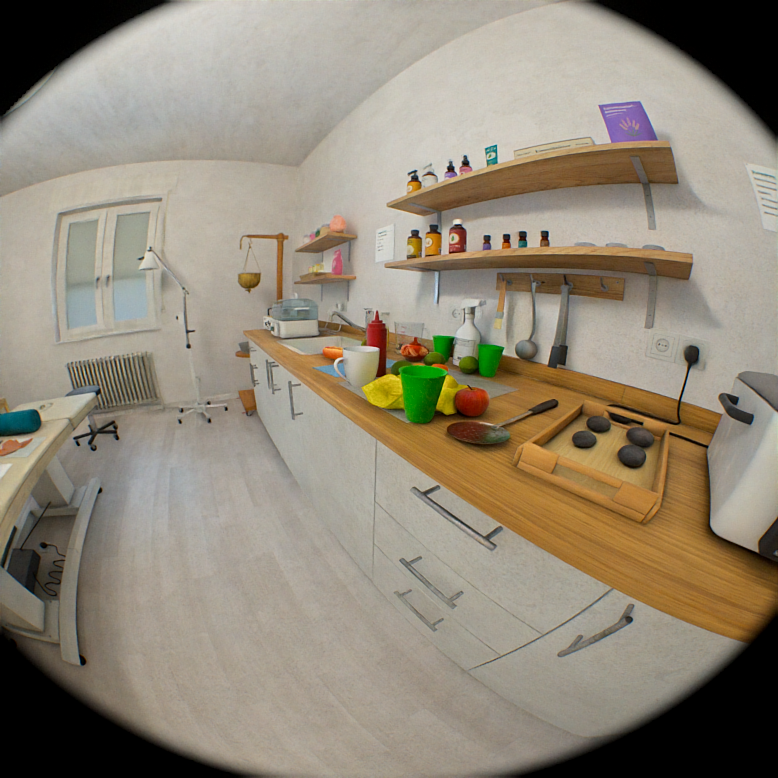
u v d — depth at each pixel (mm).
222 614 591
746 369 274
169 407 2396
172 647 363
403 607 619
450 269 1007
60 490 729
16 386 1247
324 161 1780
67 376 1662
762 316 213
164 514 1044
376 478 595
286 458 1489
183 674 264
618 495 225
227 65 538
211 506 1188
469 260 760
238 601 671
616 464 312
